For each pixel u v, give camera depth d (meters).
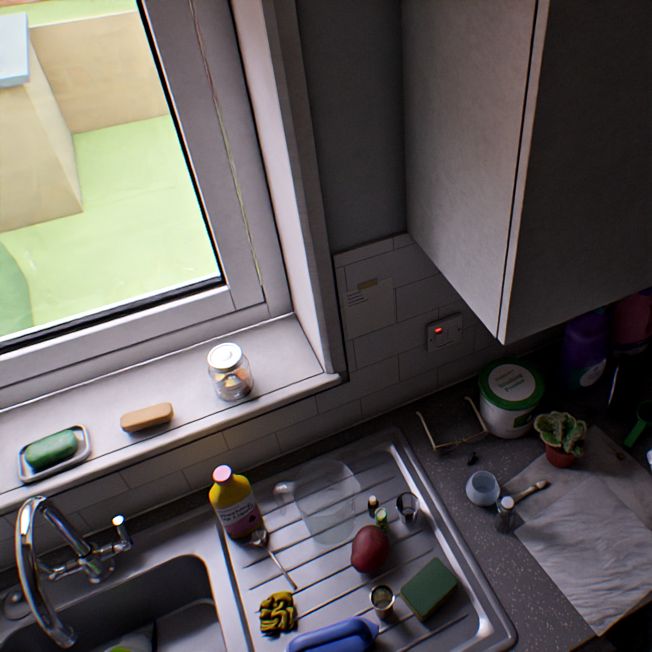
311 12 0.799
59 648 1.173
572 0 0.577
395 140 0.984
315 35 0.820
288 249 1.185
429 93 0.854
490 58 0.685
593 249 0.847
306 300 1.180
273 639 1.074
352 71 0.877
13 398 1.190
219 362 1.151
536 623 1.082
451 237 0.941
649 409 1.406
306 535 1.216
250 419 1.235
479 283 0.901
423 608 1.077
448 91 0.800
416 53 0.851
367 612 1.105
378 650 1.058
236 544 1.204
